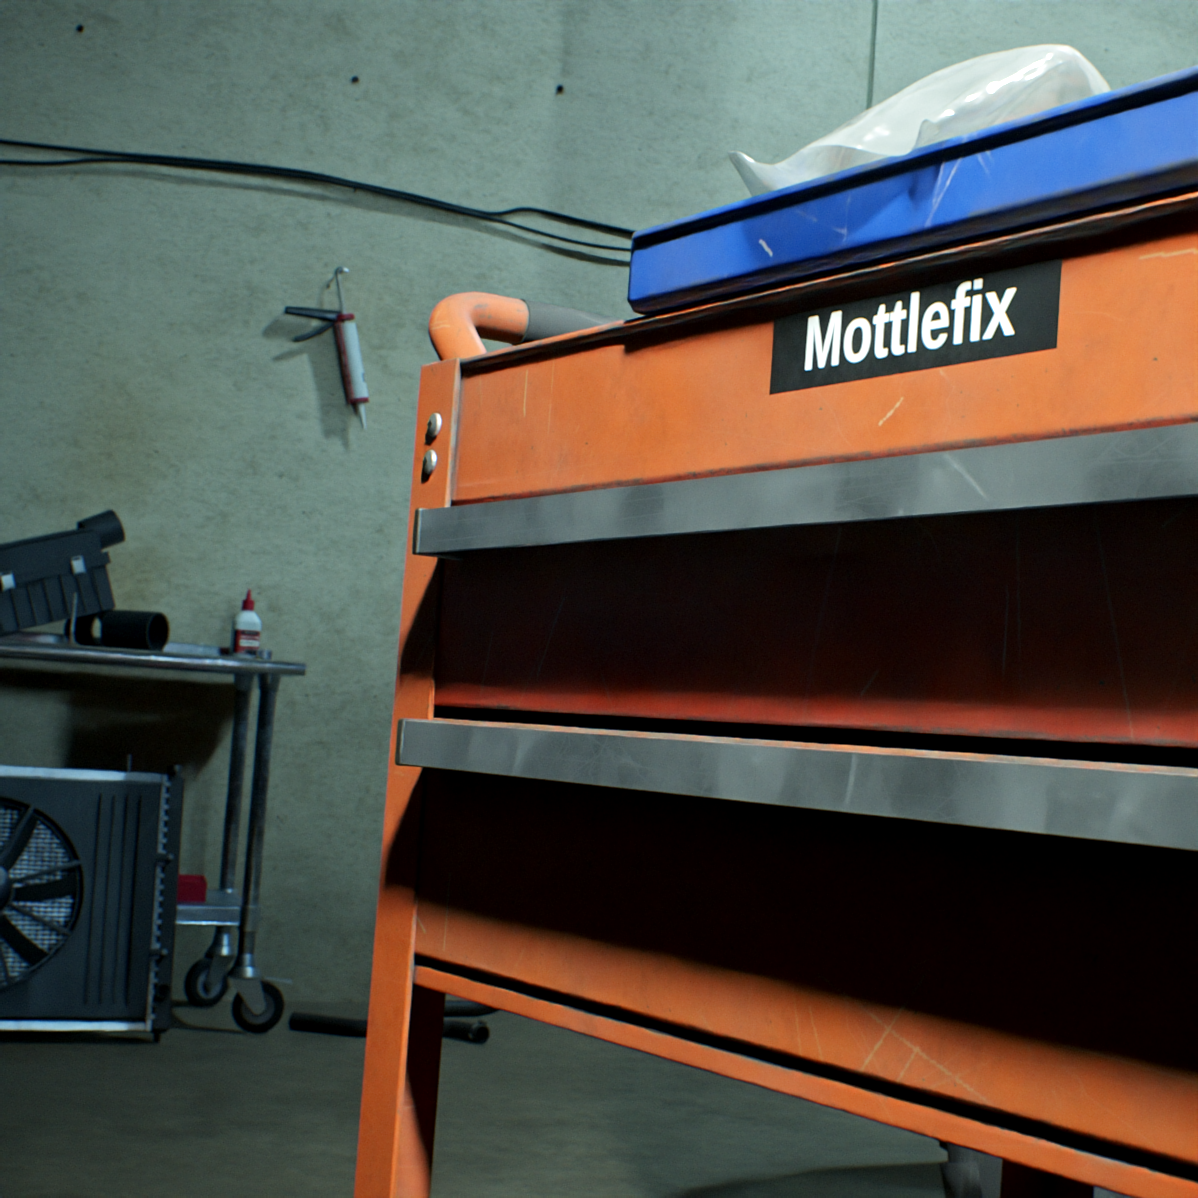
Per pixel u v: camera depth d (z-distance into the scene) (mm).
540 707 920
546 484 939
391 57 5906
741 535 807
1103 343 659
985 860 677
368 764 5793
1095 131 658
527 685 931
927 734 1197
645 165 6181
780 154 6347
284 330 5759
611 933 854
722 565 816
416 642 1020
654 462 867
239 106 5740
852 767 698
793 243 786
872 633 736
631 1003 837
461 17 5989
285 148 5782
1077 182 663
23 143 5508
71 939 4785
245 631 5493
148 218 5635
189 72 5693
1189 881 605
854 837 732
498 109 6018
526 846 917
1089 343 664
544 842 905
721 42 6290
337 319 5771
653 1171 3790
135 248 5619
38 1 5553
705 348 844
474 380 1006
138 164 5631
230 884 5508
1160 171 634
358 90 5867
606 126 6140
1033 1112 648
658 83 6208
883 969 713
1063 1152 638
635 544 869
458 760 925
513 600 949
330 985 5727
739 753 752
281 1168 3611
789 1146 4108
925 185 725
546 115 6072
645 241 873
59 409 5527
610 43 6156
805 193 781
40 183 5534
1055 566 664
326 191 5820
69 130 5568
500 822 938
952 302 720
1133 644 633
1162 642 623
